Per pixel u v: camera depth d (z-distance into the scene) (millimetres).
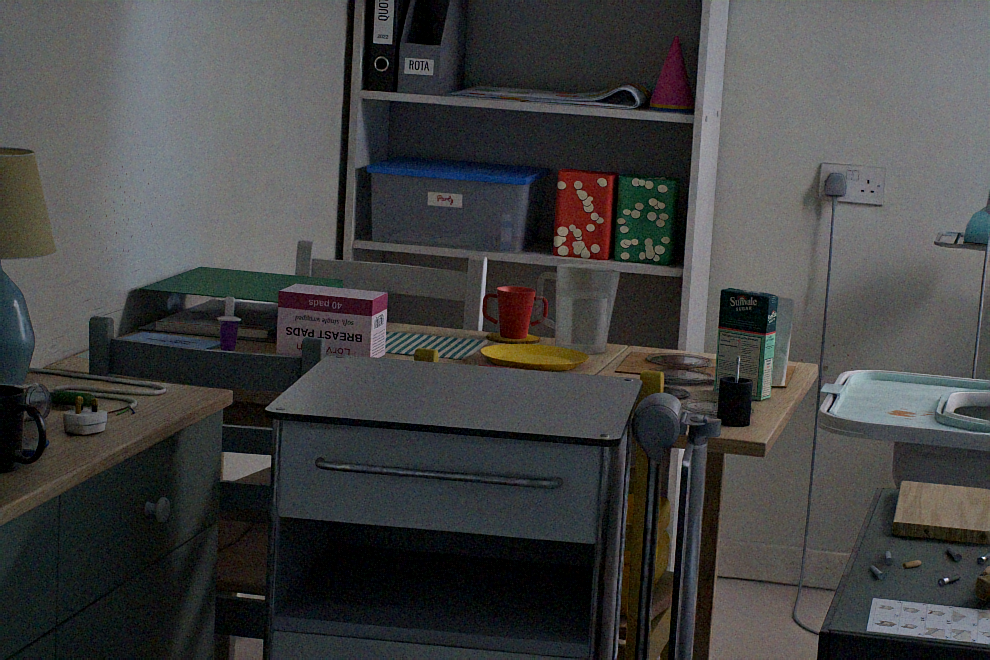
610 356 4461
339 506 3162
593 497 3118
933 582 3103
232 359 3794
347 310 4247
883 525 3387
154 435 3344
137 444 3285
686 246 5483
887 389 4262
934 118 5614
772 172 5716
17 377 3576
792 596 5738
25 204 3515
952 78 5592
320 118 5470
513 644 3161
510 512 3135
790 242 5731
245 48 4936
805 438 5790
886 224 5674
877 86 5632
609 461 3106
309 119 5392
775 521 5837
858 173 5660
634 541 3712
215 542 3666
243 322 4481
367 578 3399
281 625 3197
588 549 3527
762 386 4117
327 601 3276
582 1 5726
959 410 4255
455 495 3140
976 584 3036
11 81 3870
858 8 5616
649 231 5541
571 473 3117
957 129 5606
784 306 4240
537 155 5805
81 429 3280
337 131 5605
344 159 5680
